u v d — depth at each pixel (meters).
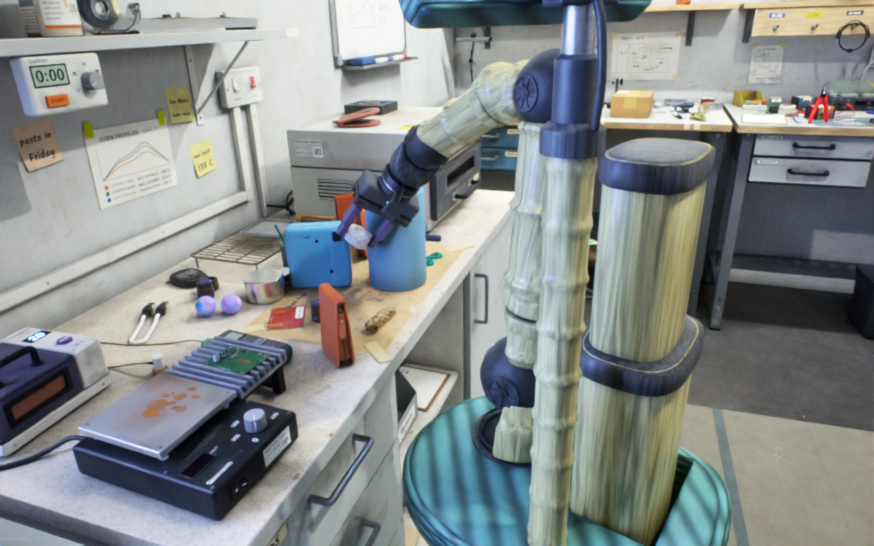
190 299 1.154
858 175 2.172
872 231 2.742
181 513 0.646
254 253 1.377
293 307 1.103
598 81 0.475
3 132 0.959
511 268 0.764
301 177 1.505
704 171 0.604
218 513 0.622
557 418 0.617
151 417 0.700
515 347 0.783
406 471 0.838
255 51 1.541
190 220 1.358
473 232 1.472
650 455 0.686
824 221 2.792
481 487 0.795
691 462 0.841
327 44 1.875
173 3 1.265
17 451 0.749
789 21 2.375
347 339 0.905
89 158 1.110
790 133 2.165
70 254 1.096
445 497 0.780
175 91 1.296
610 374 0.657
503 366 0.804
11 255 0.992
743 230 2.925
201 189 1.405
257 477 0.677
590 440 0.713
